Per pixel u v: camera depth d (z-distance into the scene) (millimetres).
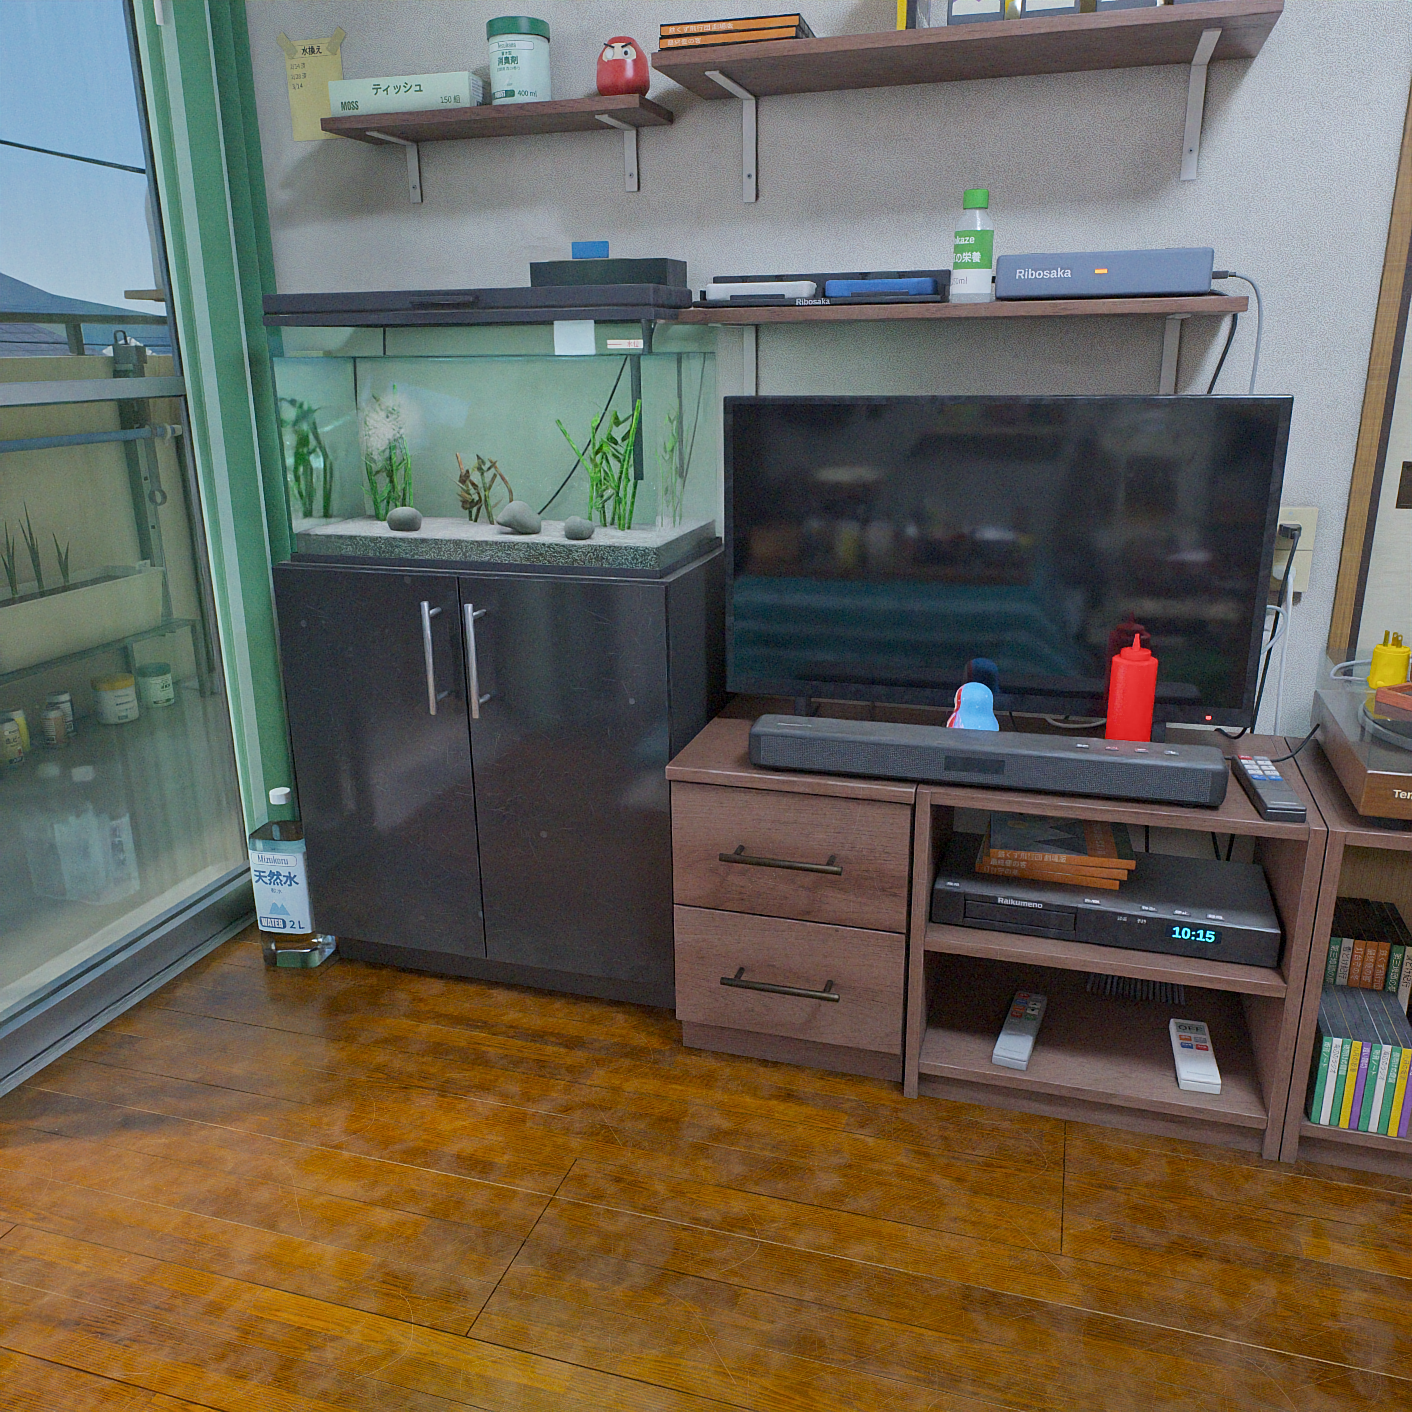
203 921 2115
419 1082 1714
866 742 1548
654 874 1767
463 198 1940
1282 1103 1505
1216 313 1543
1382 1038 1465
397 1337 1275
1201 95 1593
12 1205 1481
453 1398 1200
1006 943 1572
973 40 1452
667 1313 1301
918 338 1791
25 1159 1565
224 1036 1837
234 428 1892
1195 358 1688
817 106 1742
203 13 1720
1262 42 1487
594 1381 1217
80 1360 1253
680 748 1748
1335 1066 1477
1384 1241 1392
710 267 1853
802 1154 1552
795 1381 1214
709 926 1690
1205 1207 1449
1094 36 1442
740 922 1673
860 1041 1670
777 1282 1342
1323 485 1686
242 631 1992
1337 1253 1375
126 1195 1495
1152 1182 1493
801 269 1814
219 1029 1856
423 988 1965
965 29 1447
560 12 1812
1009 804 1502
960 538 1623
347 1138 1596
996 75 1645
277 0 1939
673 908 1779
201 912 2108
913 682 1699
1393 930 1594
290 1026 1861
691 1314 1299
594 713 1720
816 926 1639
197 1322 1299
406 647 1783
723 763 1638
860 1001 1652
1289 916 1480
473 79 1769
